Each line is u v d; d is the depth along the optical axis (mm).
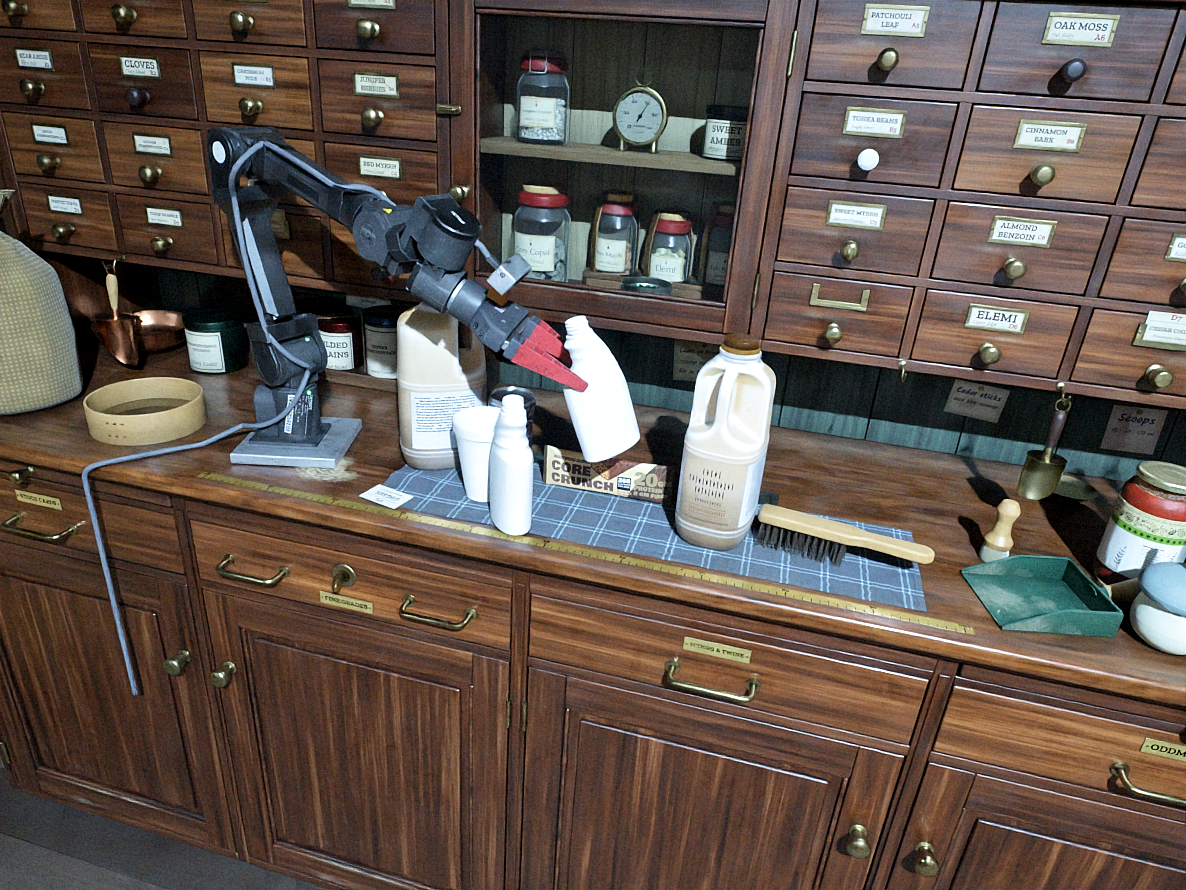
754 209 1052
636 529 1039
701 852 1141
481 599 1056
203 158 1239
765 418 950
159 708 1345
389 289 1243
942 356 1063
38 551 1258
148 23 1173
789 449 1307
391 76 1107
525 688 1099
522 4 1027
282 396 1139
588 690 1070
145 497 1144
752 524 1071
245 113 1158
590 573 960
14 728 1480
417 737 1203
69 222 1353
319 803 1332
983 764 951
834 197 1020
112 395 1257
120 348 1402
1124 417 1236
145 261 1344
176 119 1223
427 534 1005
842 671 952
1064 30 889
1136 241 952
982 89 932
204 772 1377
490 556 991
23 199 1360
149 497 1142
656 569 959
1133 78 890
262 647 1215
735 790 1077
